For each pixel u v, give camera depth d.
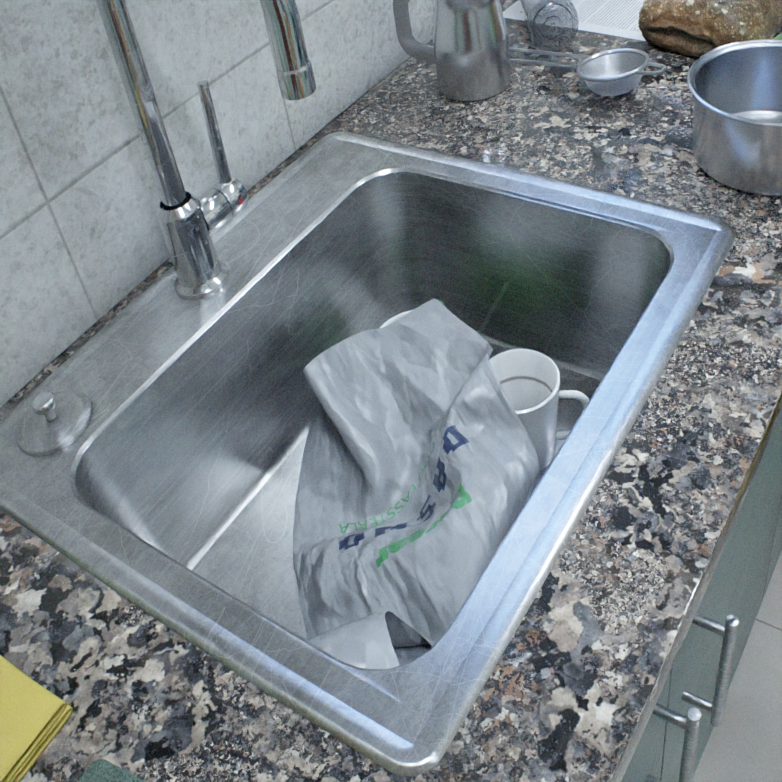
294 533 0.828
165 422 0.759
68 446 0.690
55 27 0.690
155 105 0.713
